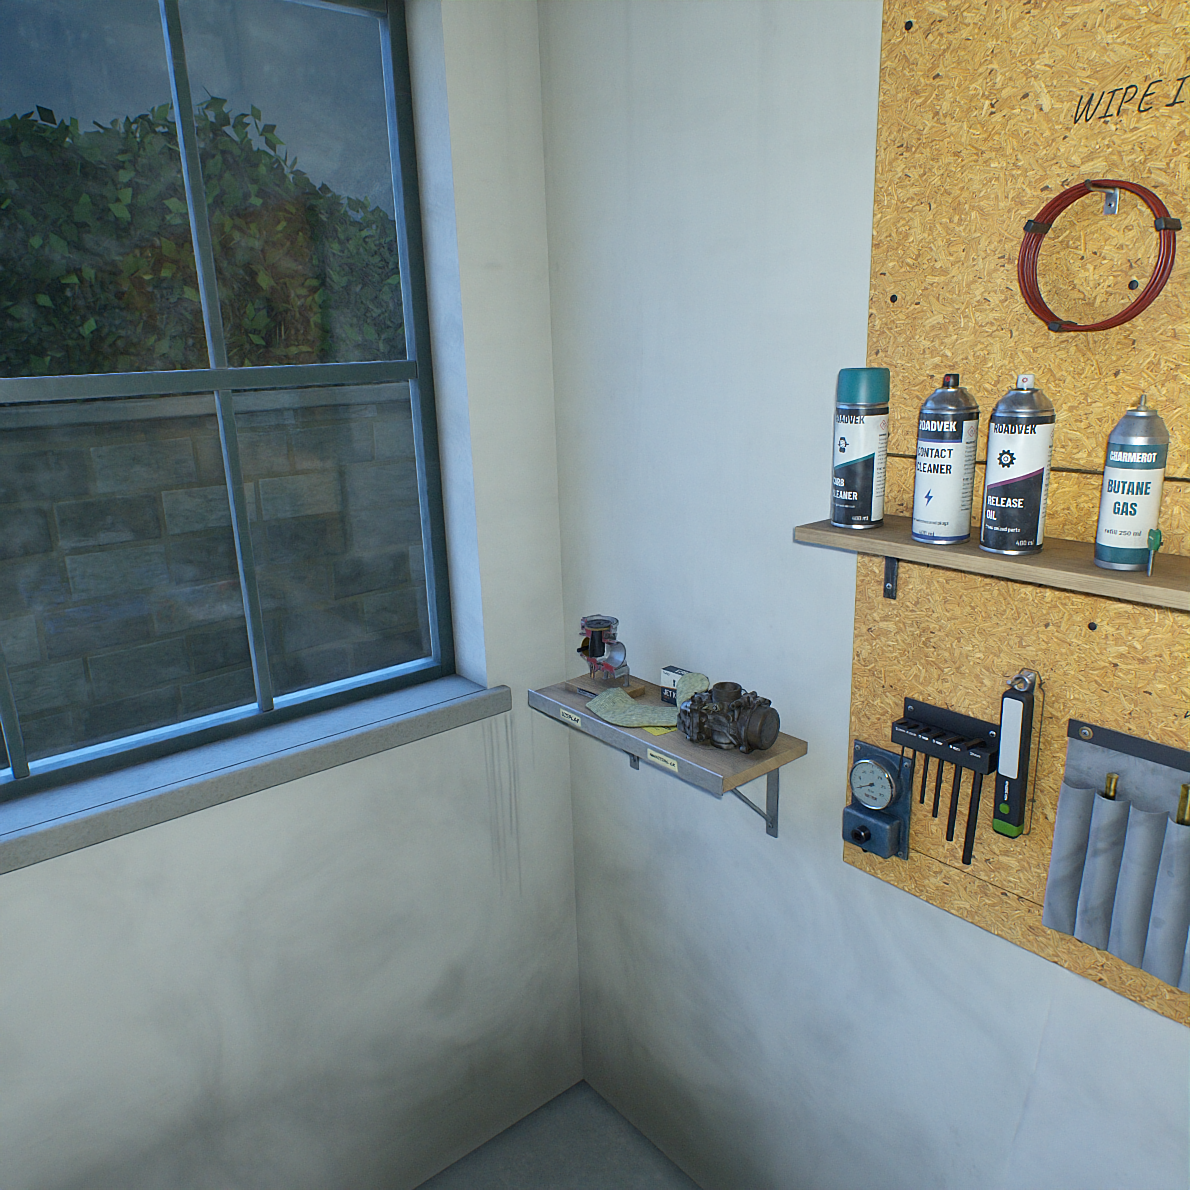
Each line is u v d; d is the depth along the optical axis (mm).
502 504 1839
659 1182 2031
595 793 2032
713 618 1641
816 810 1543
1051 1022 1286
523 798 2020
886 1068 1537
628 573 1797
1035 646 1159
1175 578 923
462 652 1953
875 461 1172
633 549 1772
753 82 1358
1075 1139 1293
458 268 1683
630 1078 2151
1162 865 1069
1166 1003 1121
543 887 2109
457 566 1898
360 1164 1931
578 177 1686
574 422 1834
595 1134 2158
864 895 1500
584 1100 2255
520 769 1999
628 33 1525
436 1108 2033
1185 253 954
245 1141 1749
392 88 1669
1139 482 926
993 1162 1408
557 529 1938
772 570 1514
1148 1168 1219
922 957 1434
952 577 1228
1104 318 1025
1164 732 1062
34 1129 1500
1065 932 1179
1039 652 1157
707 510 1600
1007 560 1013
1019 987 1314
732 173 1419
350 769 1738
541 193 1760
